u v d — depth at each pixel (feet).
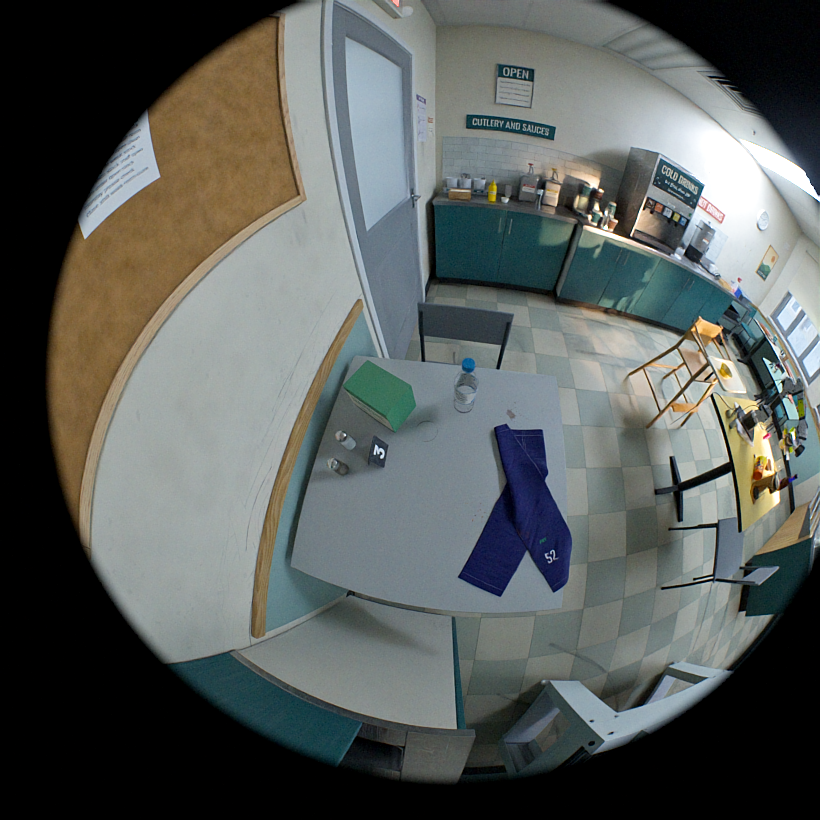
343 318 2.618
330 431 2.187
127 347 0.342
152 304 0.455
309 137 1.091
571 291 6.677
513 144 4.618
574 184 5.264
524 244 5.994
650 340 6.621
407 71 1.775
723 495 3.318
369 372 2.129
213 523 0.831
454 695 0.729
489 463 2.062
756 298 5.112
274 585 1.205
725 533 1.774
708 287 4.801
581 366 5.827
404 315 5.331
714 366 2.844
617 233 4.860
